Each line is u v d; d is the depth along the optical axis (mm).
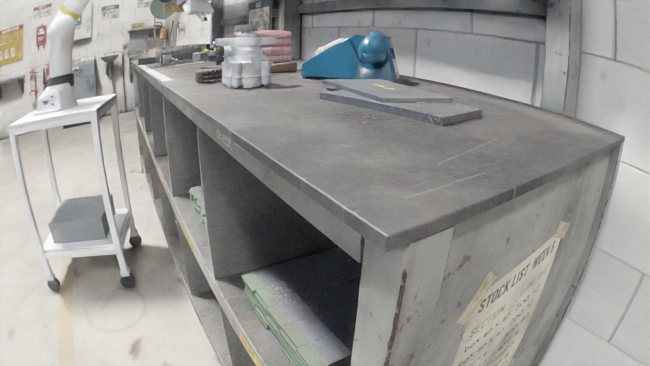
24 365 831
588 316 652
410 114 424
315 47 1486
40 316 1099
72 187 2358
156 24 4821
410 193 222
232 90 610
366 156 286
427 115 407
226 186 656
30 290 1229
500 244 292
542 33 663
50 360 907
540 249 367
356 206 204
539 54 687
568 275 534
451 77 935
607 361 585
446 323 287
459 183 239
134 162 2898
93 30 4286
